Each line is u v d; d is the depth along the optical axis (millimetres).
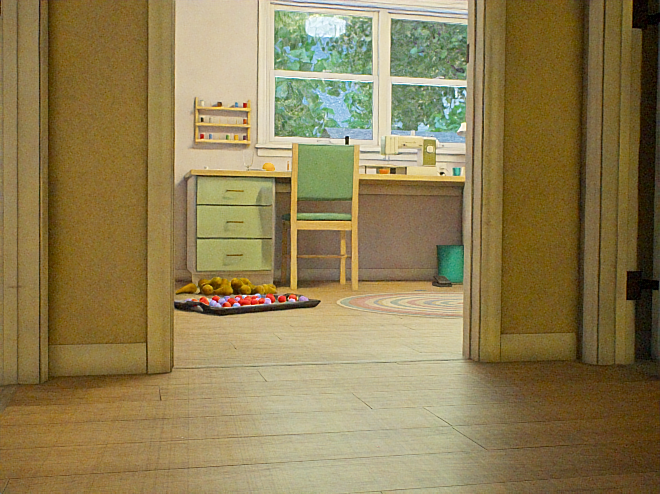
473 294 2509
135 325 2232
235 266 5159
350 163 5088
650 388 2099
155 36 2204
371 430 1643
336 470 1372
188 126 5708
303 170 5047
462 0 6162
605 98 2417
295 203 5064
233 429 1636
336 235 5988
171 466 1385
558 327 2538
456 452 1489
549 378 2222
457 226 6212
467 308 2533
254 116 5816
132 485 1283
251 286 4790
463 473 1363
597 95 2433
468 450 1503
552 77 2505
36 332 2067
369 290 5103
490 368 2368
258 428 1646
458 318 3603
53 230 2173
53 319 2180
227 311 3654
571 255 2540
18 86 2038
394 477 1338
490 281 2467
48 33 2154
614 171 2432
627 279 2453
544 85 2500
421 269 6148
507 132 2476
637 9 2431
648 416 1787
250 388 2044
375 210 6052
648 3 2576
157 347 2234
